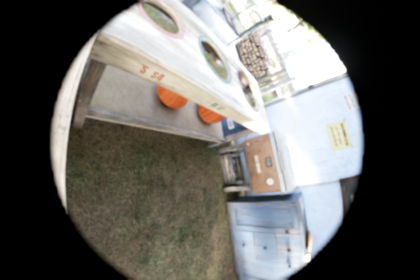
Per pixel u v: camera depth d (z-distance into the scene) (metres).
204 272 1.107
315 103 1.476
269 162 1.322
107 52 0.304
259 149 1.413
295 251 1.066
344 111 1.267
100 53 0.301
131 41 0.321
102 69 0.374
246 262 1.349
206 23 1.819
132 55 0.333
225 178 1.702
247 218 1.421
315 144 1.446
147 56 0.354
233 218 1.518
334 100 1.342
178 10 0.551
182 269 0.971
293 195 1.380
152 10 1.459
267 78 3.222
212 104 0.644
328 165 1.338
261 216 1.330
